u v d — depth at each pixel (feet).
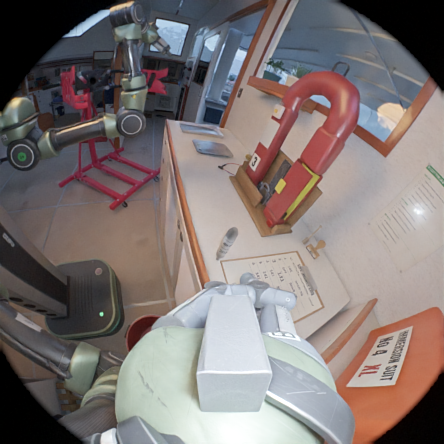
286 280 1.513
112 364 0.566
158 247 4.367
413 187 0.966
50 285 1.615
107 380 0.393
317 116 1.813
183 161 2.256
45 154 0.932
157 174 5.826
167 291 3.717
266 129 1.708
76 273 2.398
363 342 1.068
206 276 1.222
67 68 5.607
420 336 0.513
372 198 1.397
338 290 1.690
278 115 1.453
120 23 0.523
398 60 1.584
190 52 7.859
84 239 3.604
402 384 0.325
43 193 3.714
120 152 6.494
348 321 1.252
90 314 2.113
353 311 1.450
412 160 0.923
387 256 1.278
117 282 3.023
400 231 1.138
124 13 0.445
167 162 2.677
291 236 1.995
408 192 1.022
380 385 0.416
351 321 1.197
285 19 1.598
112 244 3.882
